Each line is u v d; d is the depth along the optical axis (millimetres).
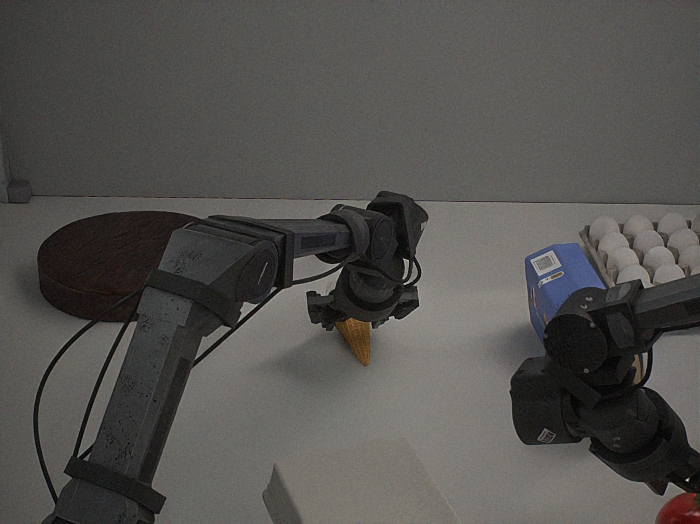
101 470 1147
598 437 1178
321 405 1604
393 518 1246
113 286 1770
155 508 1154
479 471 1487
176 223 1935
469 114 2042
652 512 1422
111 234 1905
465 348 1717
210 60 2021
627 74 2003
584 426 1177
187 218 1950
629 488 1458
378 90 2031
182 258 1206
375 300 1561
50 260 1836
